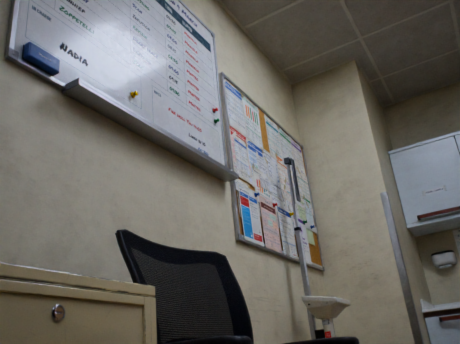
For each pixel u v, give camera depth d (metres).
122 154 1.616
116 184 1.545
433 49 3.463
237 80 2.743
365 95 3.467
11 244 1.142
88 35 1.611
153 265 1.262
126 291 0.756
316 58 3.437
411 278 3.002
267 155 2.793
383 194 3.076
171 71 2.054
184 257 1.428
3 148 1.198
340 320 2.986
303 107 3.602
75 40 1.544
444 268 3.553
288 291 2.545
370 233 3.048
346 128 3.358
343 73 3.504
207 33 2.515
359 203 3.145
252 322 2.096
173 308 1.218
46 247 1.231
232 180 2.279
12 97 1.269
